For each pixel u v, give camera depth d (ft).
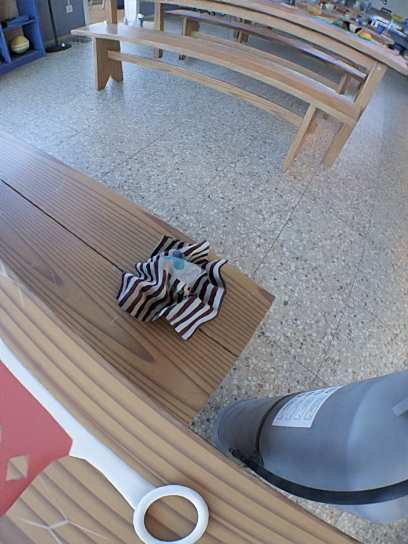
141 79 5.790
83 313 1.444
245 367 2.687
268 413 1.495
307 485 0.886
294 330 2.850
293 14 2.549
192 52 3.442
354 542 0.233
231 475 0.318
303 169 4.167
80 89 5.585
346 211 3.722
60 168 1.991
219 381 1.265
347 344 2.729
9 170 2.016
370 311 2.908
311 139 4.673
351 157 4.481
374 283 3.098
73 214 1.763
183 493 0.300
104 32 4.106
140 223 1.715
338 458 0.713
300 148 4.132
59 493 0.310
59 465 0.330
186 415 1.195
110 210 1.771
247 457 1.376
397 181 4.240
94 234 1.682
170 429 0.354
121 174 4.027
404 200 3.960
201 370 1.294
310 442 0.923
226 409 2.379
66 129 4.703
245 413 1.871
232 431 1.917
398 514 0.489
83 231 1.695
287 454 1.072
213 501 0.302
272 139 4.566
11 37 6.516
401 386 0.713
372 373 2.532
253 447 1.478
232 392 2.573
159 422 0.360
